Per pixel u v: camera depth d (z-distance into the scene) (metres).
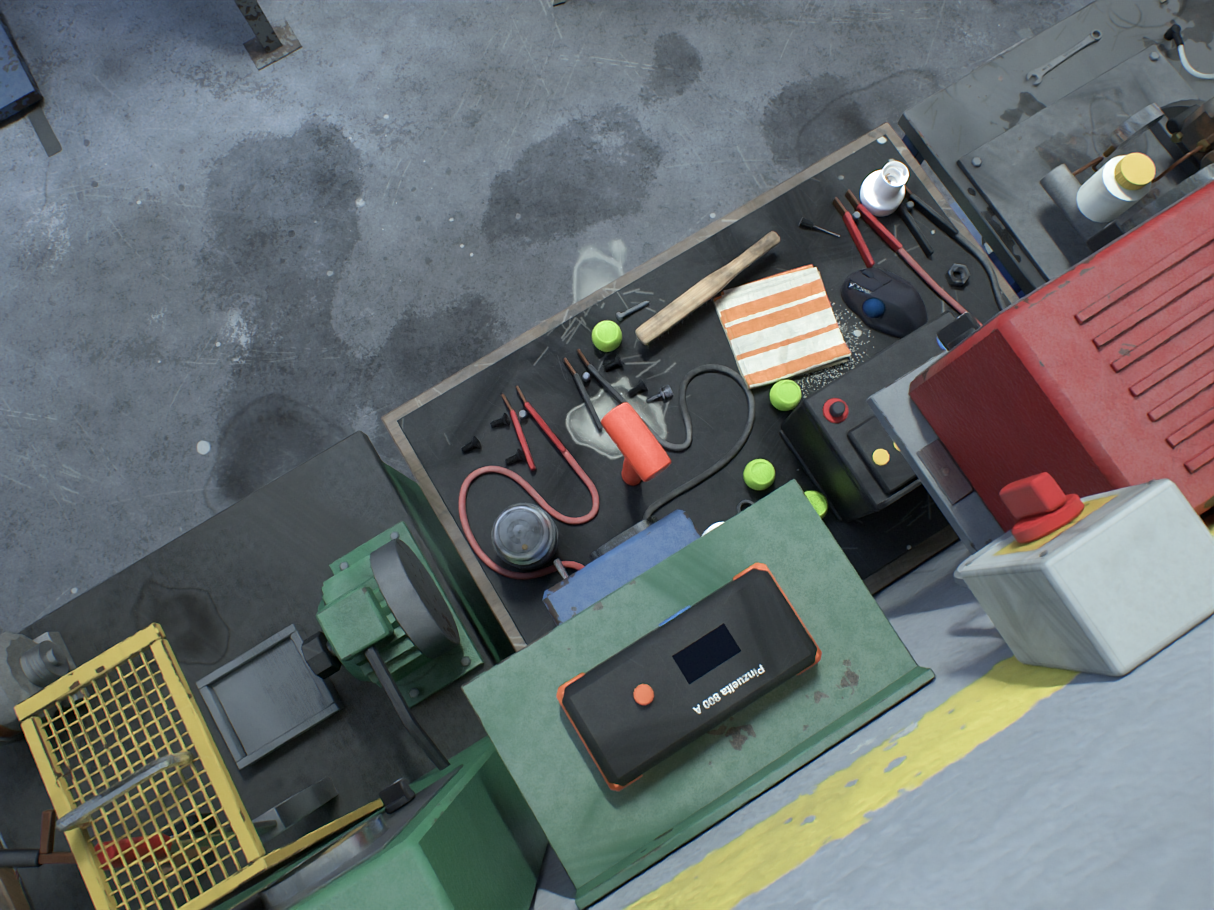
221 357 2.274
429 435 1.324
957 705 0.621
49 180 2.376
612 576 1.074
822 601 0.746
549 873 0.861
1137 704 0.454
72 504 2.203
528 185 2.357
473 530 1.296
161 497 2.204
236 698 1.243
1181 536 0.506
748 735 0.726
